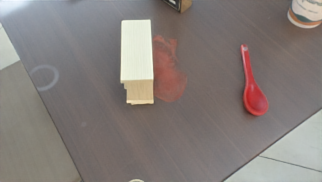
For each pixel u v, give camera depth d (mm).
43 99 387
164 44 439
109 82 401
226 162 341
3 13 472
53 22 462
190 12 476
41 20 465
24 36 446
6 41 1404
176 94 391
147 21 363
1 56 1355
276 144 1125
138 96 360
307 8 421
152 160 341
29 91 726
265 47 435
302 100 386
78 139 356
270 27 457
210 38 445
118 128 363
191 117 372
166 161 341
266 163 1085
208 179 330
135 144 352
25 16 469
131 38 348
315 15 425
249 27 457
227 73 410
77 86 398
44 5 483
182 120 370
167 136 358
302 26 454
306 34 448
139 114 374
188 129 363
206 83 400
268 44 438
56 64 418
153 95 390
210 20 466
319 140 1136
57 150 643
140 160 341
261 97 378
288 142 1130
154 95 390
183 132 361
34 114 691
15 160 632
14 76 750
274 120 370
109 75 408
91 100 386
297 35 448
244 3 486
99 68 414
